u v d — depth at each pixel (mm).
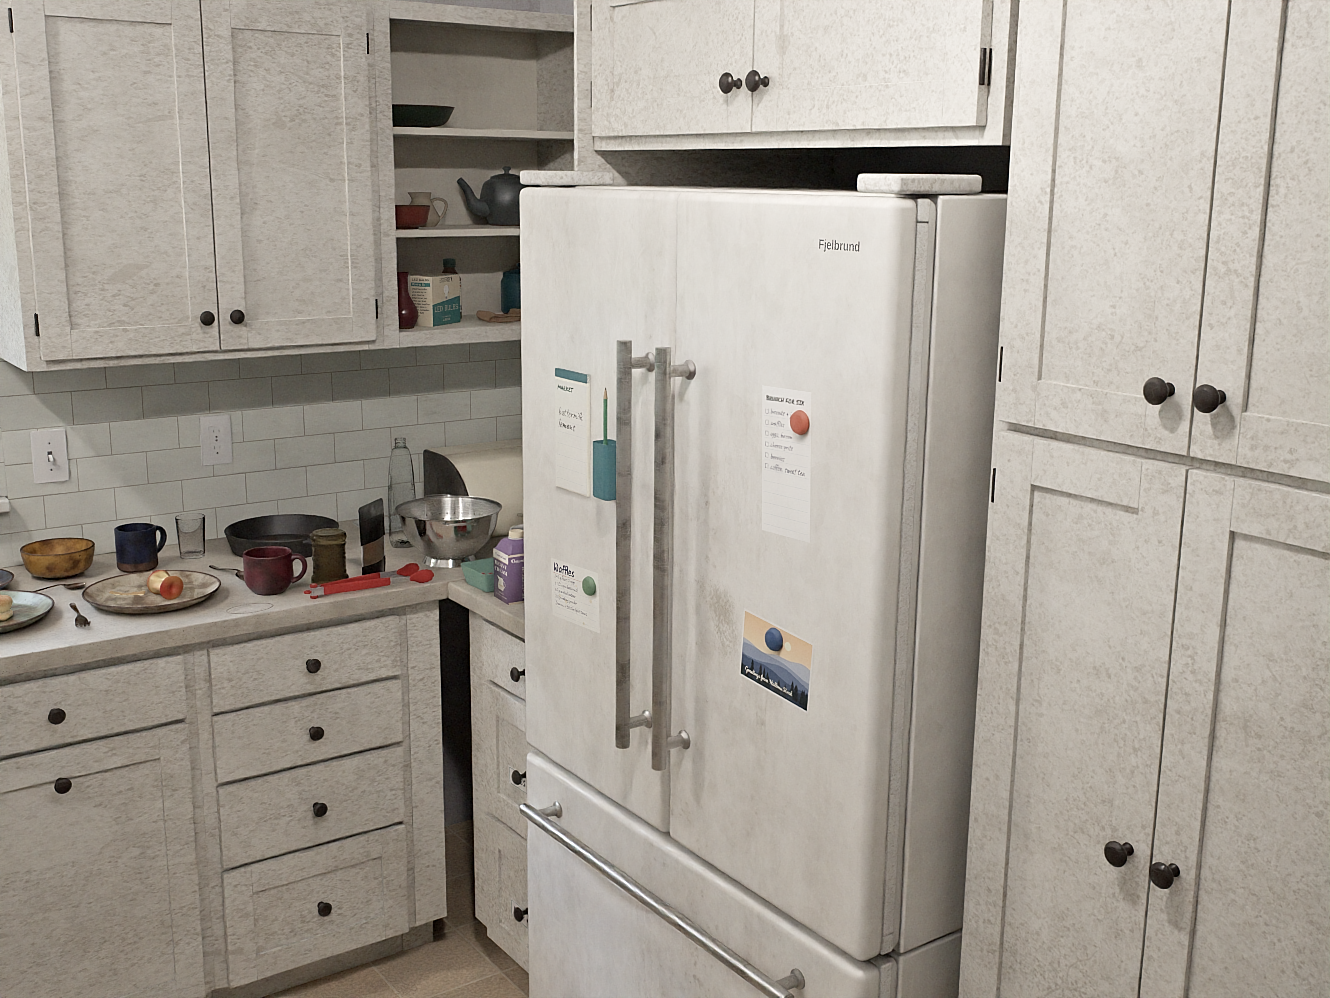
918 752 1876
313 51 2996
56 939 2733
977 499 1851
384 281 3196
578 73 2437
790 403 1869
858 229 1726
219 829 2887
